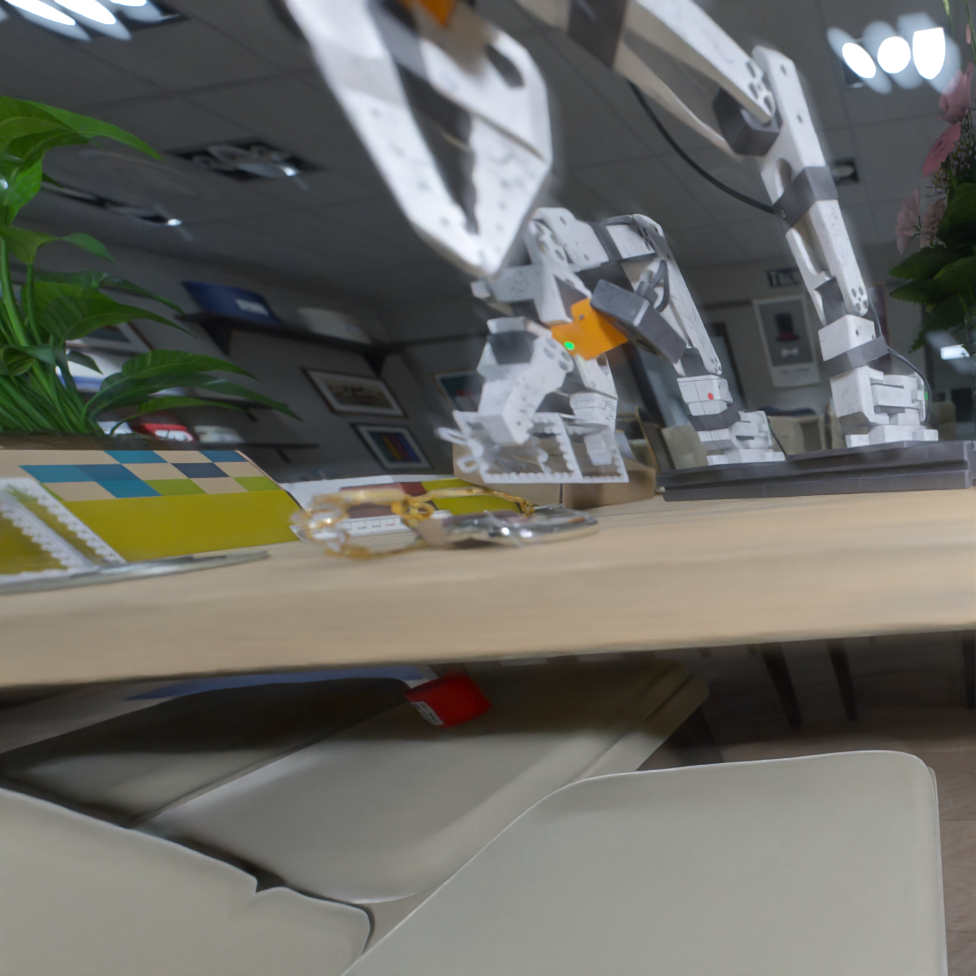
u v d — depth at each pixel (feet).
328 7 0.378
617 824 1.062
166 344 7.339
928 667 4.288
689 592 0.441
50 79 4.416
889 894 0.845
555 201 6.964
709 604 0.447
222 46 4.257
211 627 0.482
